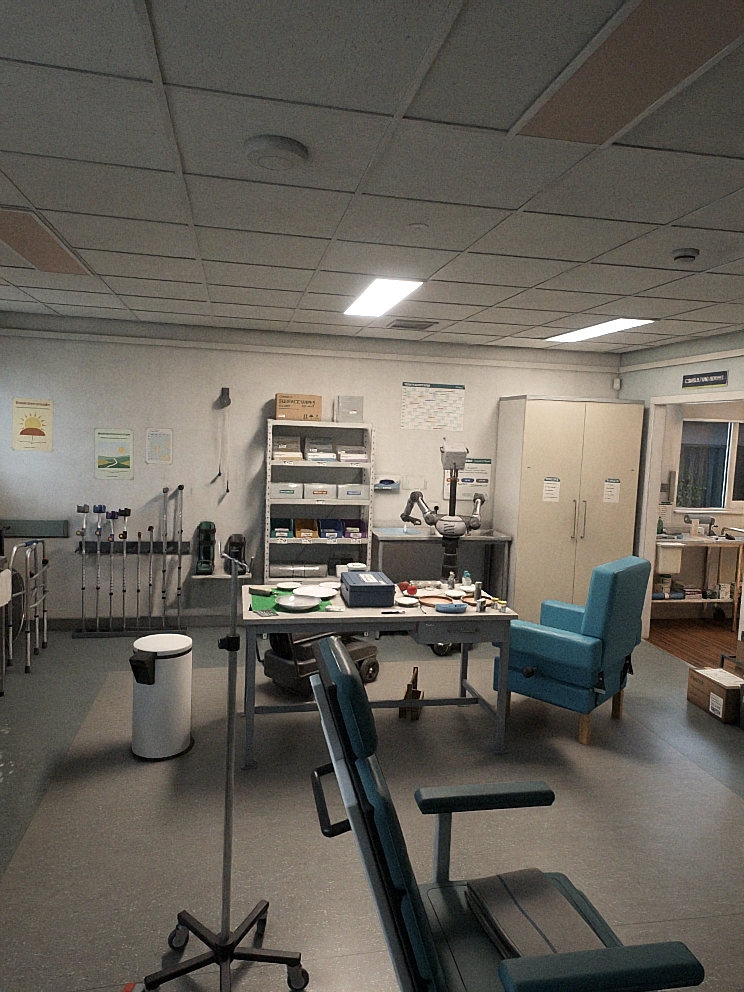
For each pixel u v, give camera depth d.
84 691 4.511
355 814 1.324
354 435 6.120
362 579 3.930
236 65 1.592
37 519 5.672
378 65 1.565
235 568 2.089
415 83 1.625
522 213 2.526
